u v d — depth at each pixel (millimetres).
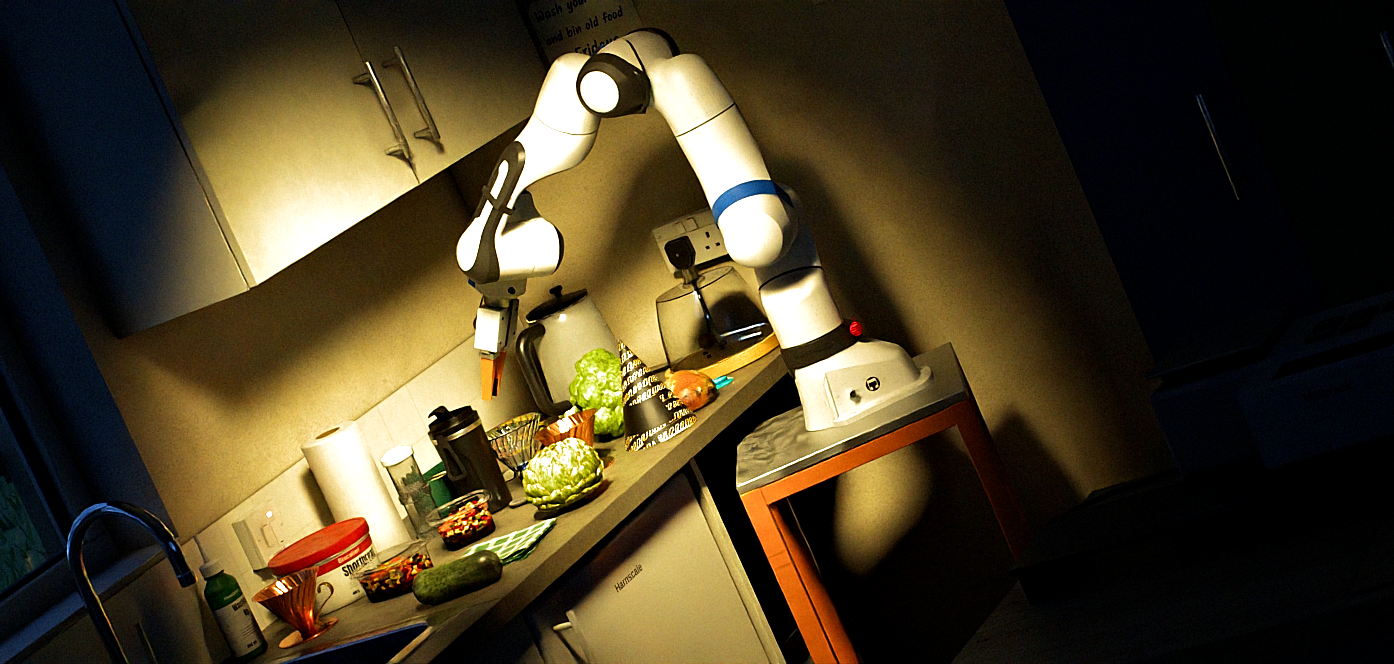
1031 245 5394
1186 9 4644
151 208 4856
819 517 5772
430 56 5362
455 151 5349
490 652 4570
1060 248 5373
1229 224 4735
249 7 4986
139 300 4931
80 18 4786
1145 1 4667
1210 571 3307
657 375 5702
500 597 4580
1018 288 5434
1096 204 4818
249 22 4976
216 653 4966
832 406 5062
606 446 5290
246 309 5259
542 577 4665
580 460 4907
